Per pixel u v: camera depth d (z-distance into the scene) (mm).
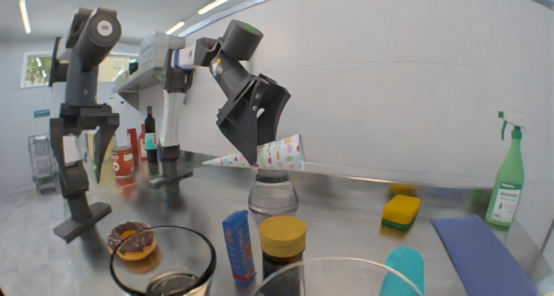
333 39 583
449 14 383
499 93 341
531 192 279
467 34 367
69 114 142
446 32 403
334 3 559
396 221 371
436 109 460
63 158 146
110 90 3103
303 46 636
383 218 402
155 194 528
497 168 364
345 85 587
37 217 920
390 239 332
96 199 414
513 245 176
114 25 164
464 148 425
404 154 522
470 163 416
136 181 616
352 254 305
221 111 308
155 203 469
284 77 686
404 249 290
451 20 385
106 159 865
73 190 257
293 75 669
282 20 661
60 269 579
